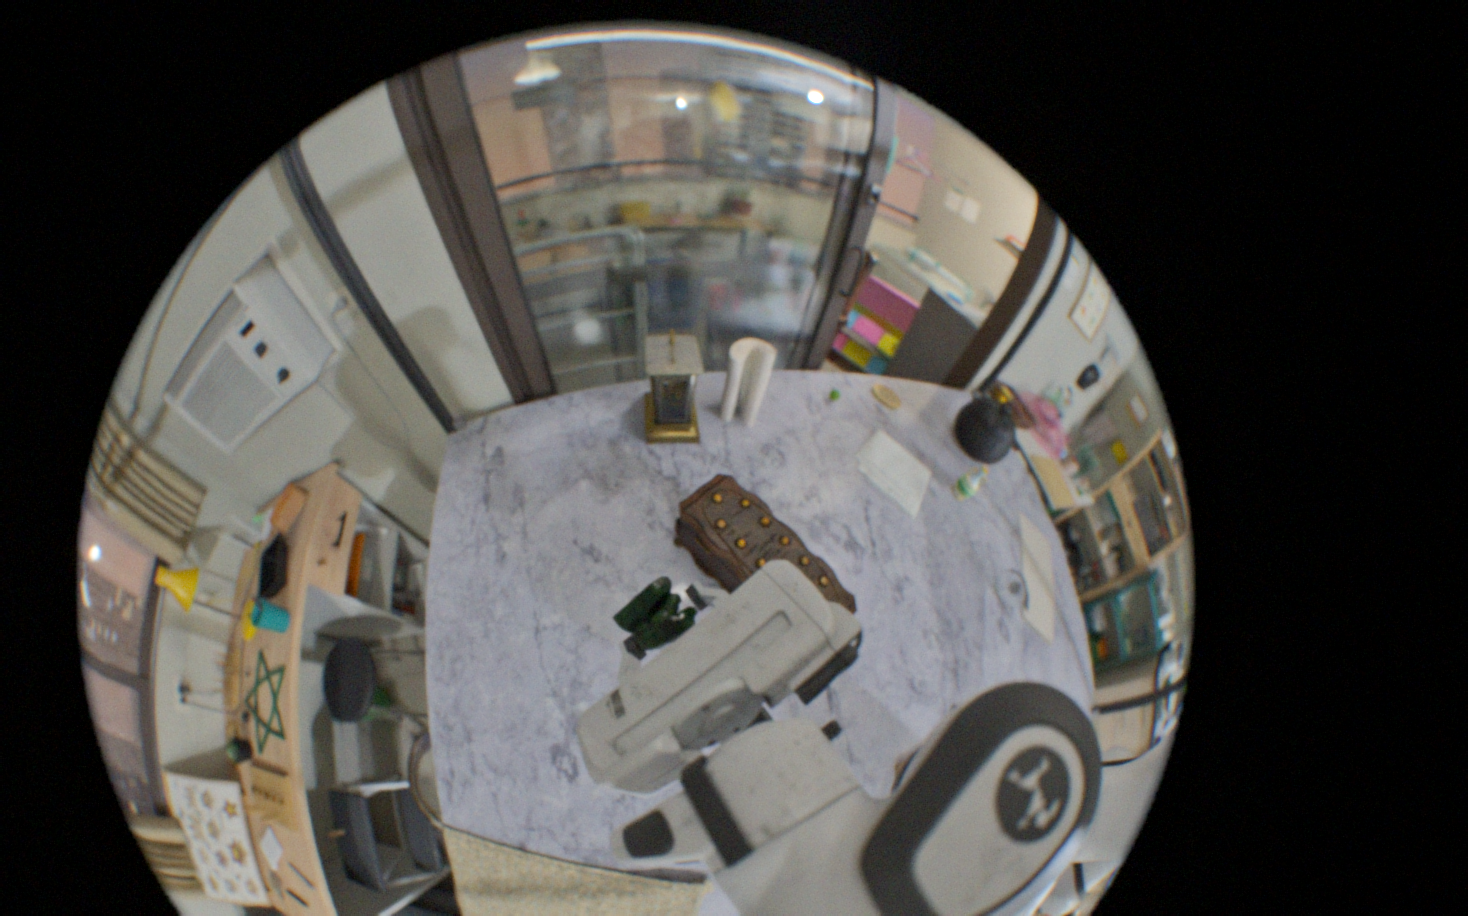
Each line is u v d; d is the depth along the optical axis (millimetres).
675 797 141
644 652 273
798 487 607
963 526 556
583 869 413
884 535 562
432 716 510
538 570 585
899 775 153
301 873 364
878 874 64
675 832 131
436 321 527
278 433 581
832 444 640
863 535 565
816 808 101
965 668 459
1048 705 50
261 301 207
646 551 582
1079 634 413
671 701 205
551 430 694
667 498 614
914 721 445
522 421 713
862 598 527
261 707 514
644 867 414
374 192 191
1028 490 578
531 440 689
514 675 528
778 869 91
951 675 460
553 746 487
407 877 720
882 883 61
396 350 467
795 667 169
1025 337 377
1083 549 945
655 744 177
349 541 861
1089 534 867
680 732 182
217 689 467
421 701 1232
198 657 454
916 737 435
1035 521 543
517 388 778
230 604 635
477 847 428
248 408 390
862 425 658
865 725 456
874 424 659
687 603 548
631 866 416
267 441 579
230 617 620
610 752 204
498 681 526
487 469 673
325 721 1019
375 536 1170
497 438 702
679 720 180
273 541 621
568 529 607
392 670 1283
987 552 530
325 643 1131
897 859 61
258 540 689
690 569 566
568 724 498
